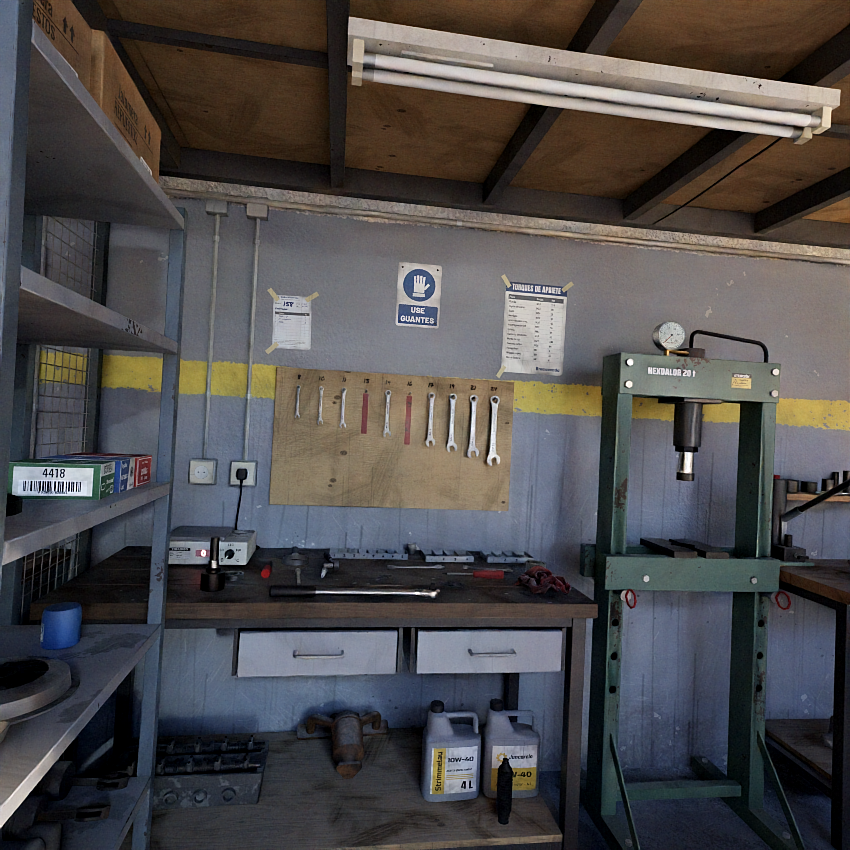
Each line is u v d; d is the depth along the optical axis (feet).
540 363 7.872
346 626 5.367
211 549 5.440
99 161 3.586
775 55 4.878
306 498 7.339
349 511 7.472
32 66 2.637
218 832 5.474
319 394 7.372
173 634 7.138
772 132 5.024
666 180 6.869
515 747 6.180
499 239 7.801
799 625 8.445
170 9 4.684
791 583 7.400
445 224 7.561
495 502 7.715
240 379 7.276
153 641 4.588
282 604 5.156
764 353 7.646
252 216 7.197
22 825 3.949
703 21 4.519
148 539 7.100
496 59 4.422
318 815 5.763
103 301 6.938
